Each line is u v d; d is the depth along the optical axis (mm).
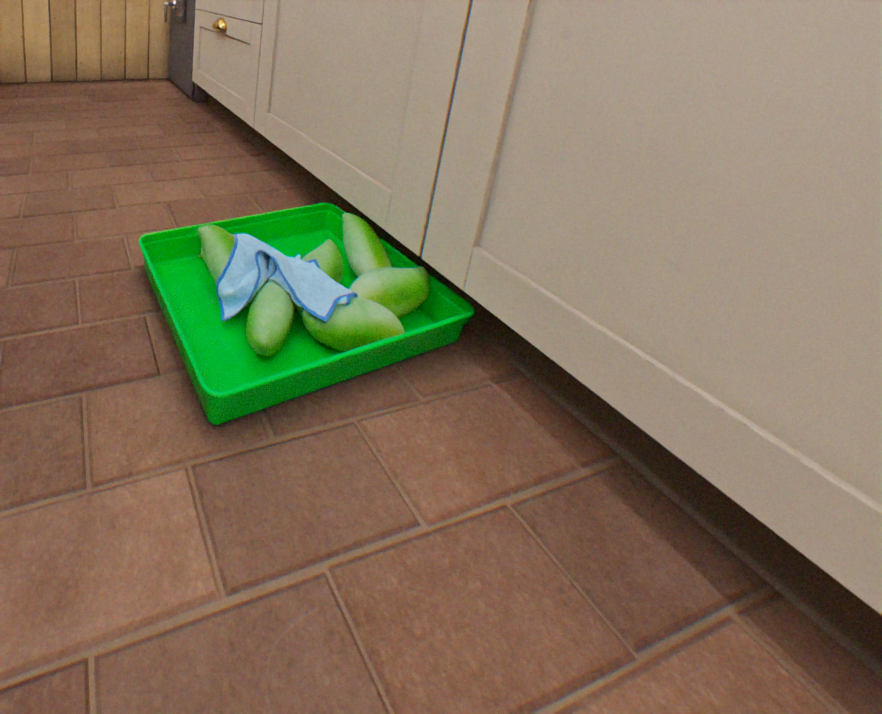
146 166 1155
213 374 542
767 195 323
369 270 655
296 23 961
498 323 590
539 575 367
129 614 337
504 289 513
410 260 690
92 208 931
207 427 481
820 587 340
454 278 578
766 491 323
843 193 292
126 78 2118
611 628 340
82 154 1220
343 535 390
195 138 1362
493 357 583
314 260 659
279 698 300
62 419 485
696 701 304
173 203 961
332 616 339
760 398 329
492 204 532
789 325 315
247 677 308
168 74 2146
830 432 299
